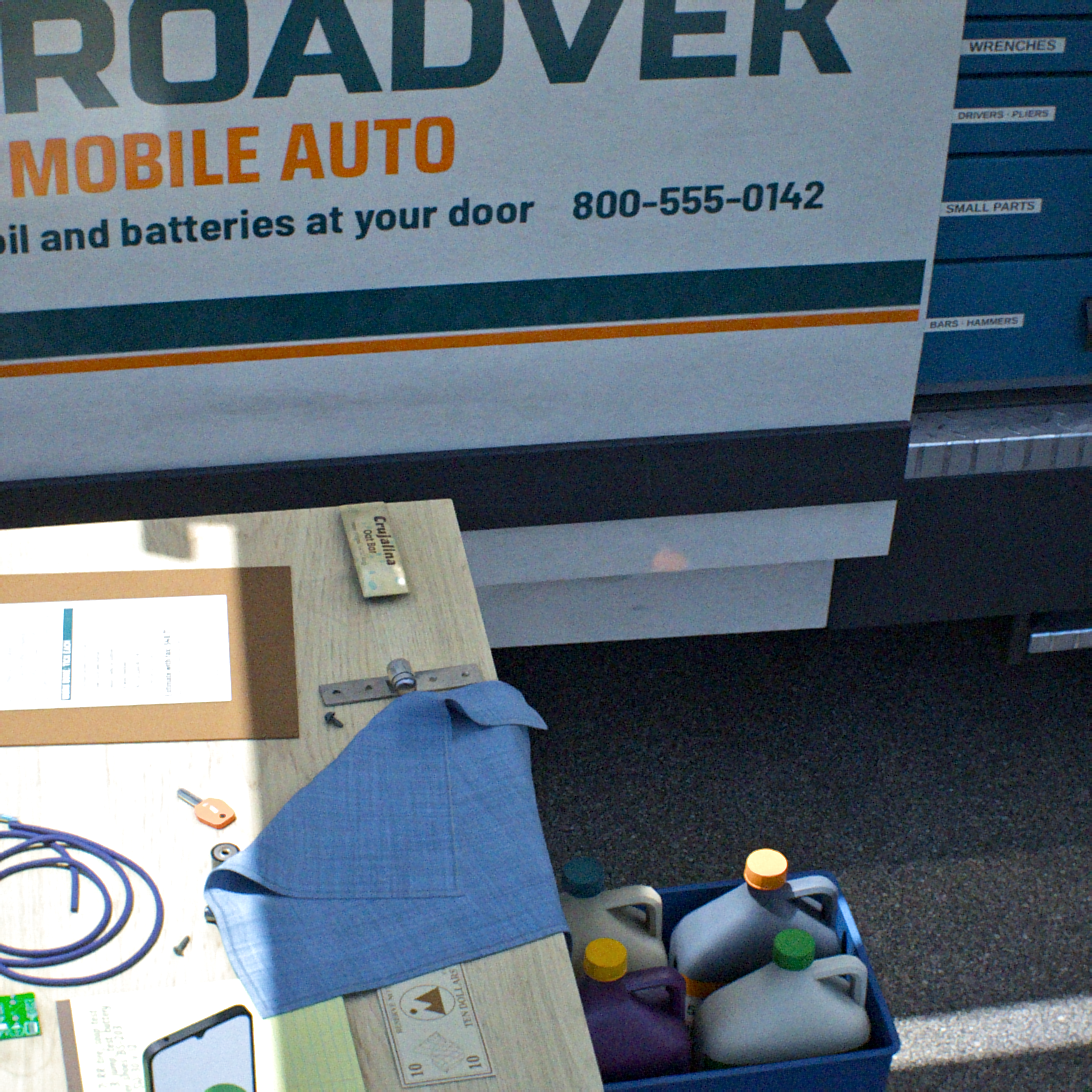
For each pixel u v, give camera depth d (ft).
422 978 6.363
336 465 9.012
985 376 9.873
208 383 8.754
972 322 9.715
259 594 7.542
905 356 9.170
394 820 6.805
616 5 8.185
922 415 9.875
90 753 6.982
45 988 6.288
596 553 9.502
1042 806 11.171
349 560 7.702
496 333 8.828
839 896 9.803
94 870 6.626
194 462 8.948
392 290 8.662
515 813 6.846
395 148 8.354
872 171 8.701
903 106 8.573
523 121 8.377
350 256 8.562
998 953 10.455
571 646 11.935
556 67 8.280
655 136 8.489
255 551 7.720
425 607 7.539
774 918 9.484
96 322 8.540
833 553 9.694
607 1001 9.023
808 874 9.894
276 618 7.457
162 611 7.456
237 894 6.524
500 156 8.438
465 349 8.847
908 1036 10.079
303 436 8.957
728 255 8.802
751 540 9.587
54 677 7.205
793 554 9.664
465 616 7.512
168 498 8.973
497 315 8.787
